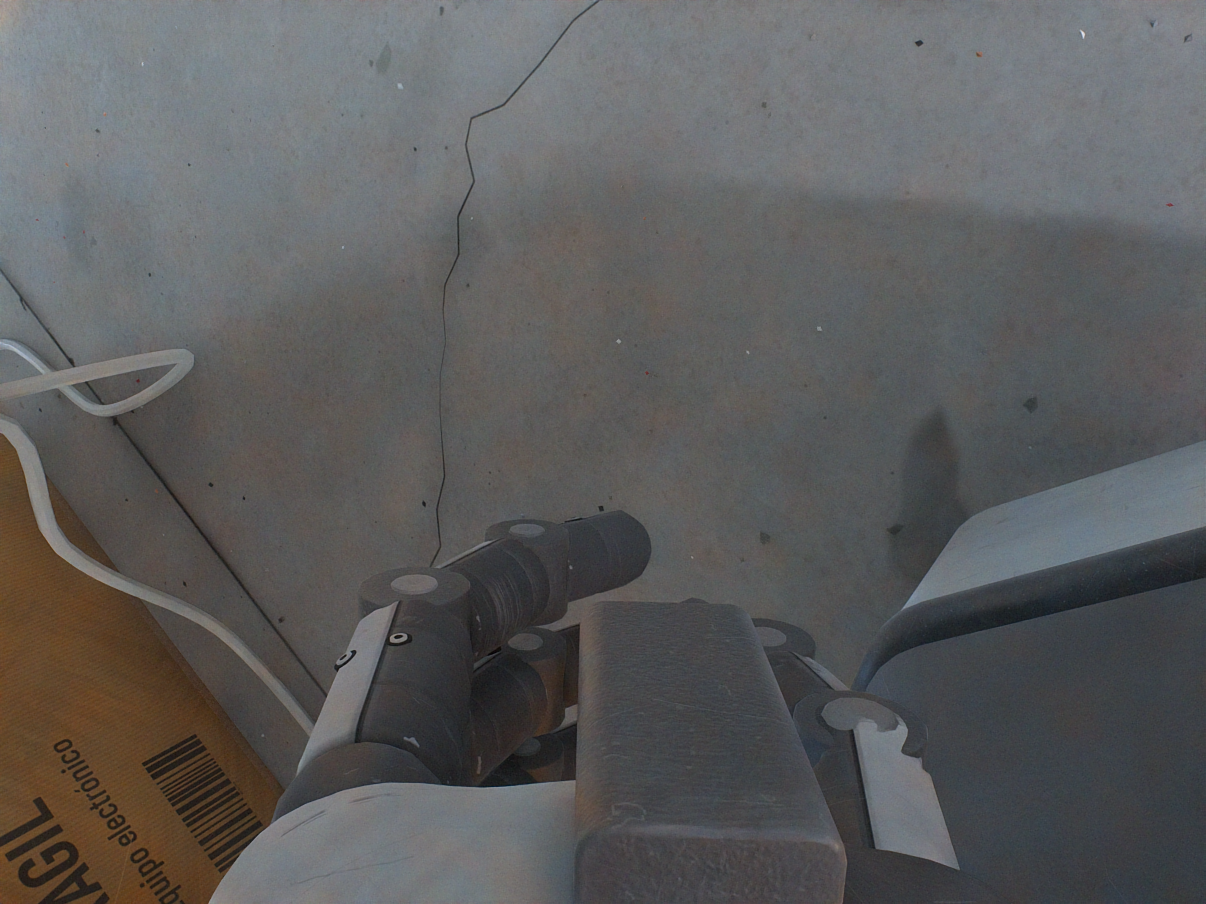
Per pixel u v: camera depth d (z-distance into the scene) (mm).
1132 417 400
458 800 84
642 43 477
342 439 672
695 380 508
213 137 667
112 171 740
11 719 744
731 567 525
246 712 829
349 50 581
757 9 442
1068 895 209
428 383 614
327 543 710
